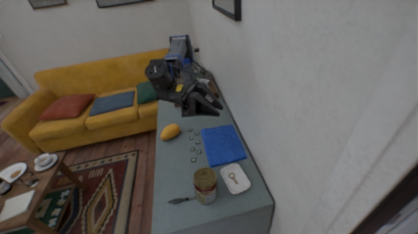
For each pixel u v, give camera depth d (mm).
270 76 477
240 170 726
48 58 2193
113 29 2151
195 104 515
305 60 330
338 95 274
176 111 1123
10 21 1918
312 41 303
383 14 193
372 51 213
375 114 209
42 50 2132
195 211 637
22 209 1088
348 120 266
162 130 997
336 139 297
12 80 3190
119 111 1889
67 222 1460
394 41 189
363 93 235
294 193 485
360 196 263
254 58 556
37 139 1807
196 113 535
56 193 1528
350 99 255
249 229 721
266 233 788
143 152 1964
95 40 2181
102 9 2018
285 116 444
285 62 395
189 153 846
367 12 209
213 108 518
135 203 1523
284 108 441
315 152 359
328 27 266
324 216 349
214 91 1249
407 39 165
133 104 1967
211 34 1144
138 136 2177
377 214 250
